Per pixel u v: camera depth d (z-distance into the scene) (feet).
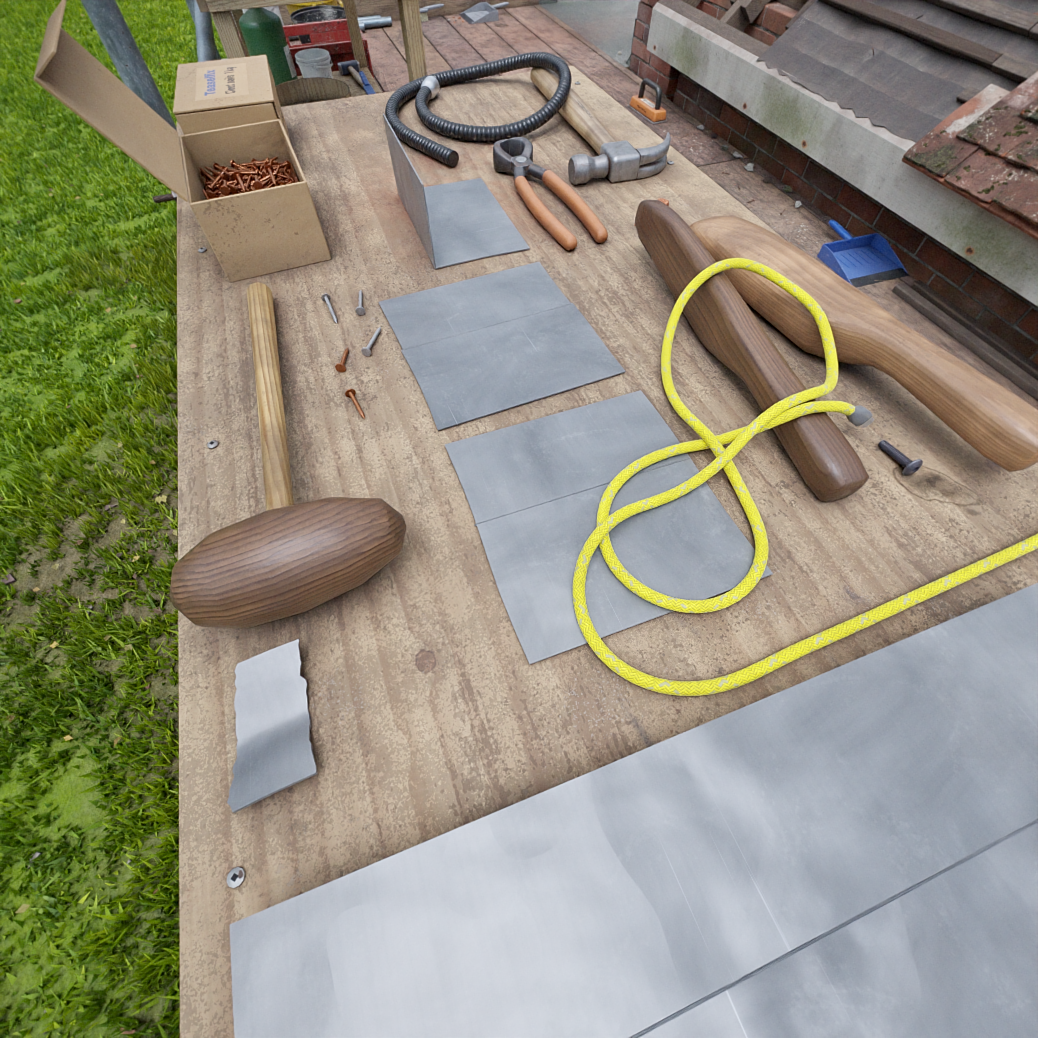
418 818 0.813
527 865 0.701
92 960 8.943
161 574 12.914
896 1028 0.672
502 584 1.029
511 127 2.107
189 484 1.179
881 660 0.853
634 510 1.084
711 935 0.658
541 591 1.020
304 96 7.257
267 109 1.816
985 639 0.872
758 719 0.803
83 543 13.582
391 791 0.834
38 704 11.266
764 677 0.931
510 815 0.734
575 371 1.370
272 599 0.872
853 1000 0.687
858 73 5.882
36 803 10.327
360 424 1.279
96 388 16.757
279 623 0.993
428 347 1.428
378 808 0.821
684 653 0.956
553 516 1.117
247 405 1.318
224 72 1.943
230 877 0.766
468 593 1.025
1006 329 5.631
